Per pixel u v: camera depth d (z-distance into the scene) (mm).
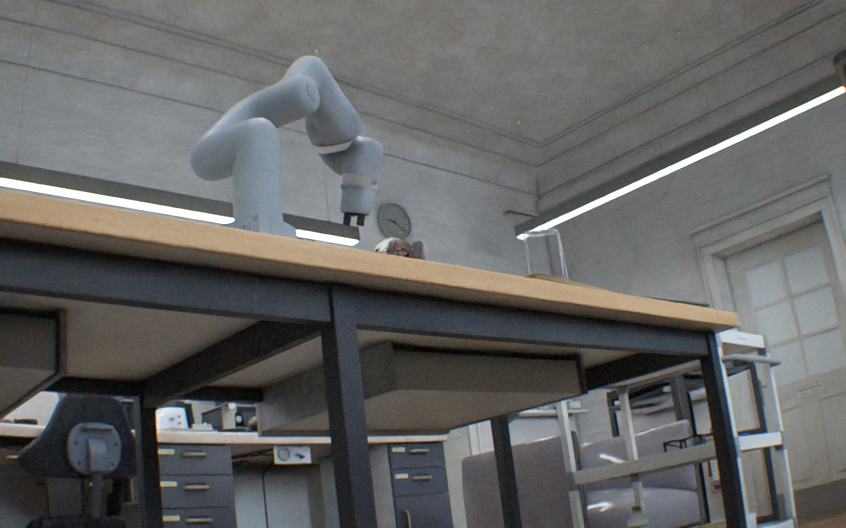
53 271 933
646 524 2324
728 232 5827
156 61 4862
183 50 4819
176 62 4909
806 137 5427
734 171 5870
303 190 5533
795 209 5431
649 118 6414
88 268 967
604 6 4909
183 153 4969
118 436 2947
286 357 1661
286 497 4512
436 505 4162
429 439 4241
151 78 4923
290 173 5503
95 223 931
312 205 5545
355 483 1124
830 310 5360
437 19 4881
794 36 5360
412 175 6310
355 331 1213
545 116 6261
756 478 5417
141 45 4691
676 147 6240
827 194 5234
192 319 1323
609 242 6690
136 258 1018
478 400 1869
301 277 1183
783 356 5605
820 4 4954
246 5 4495
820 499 5160
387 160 6178
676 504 3002
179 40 4712
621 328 1704
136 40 4633
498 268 6644
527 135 6542
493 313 1444
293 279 1179
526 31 5108
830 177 5253
